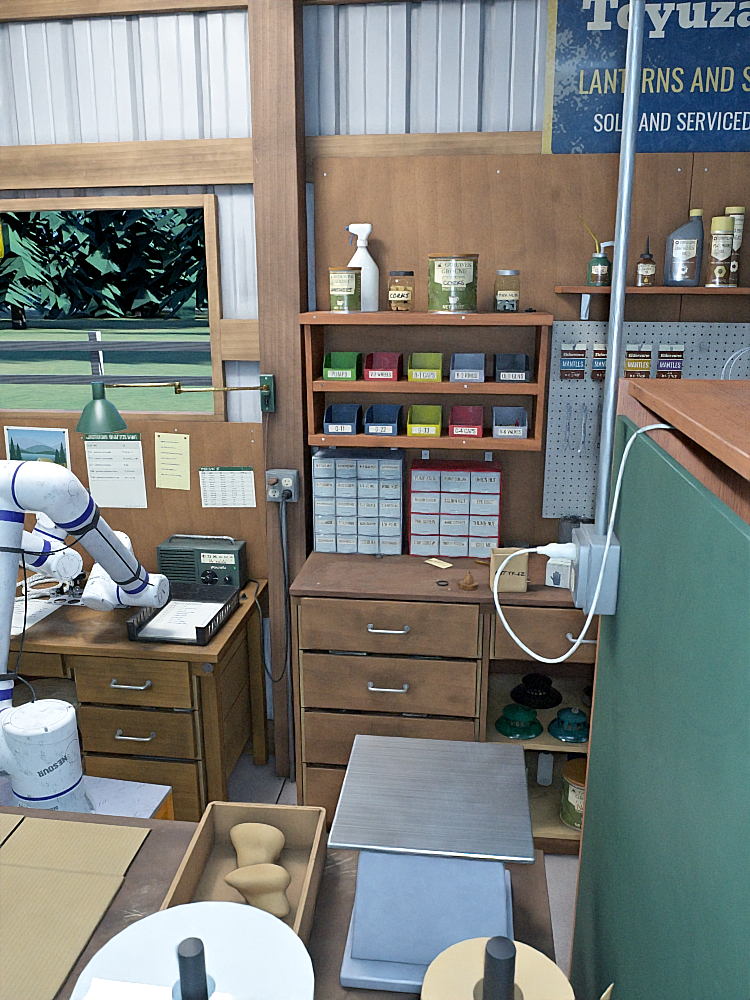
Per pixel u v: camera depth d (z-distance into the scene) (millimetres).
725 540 644
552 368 2644
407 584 2470
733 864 597
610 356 1061
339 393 2762
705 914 659
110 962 756
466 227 2583
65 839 1382
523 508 2801
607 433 1086
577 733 2537
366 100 2568
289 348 2626
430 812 1073
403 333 2683
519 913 1228
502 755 1203
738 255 2447
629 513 1035
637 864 917
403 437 2568
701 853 677
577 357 2564
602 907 1125
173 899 1154
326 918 1220
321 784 2597
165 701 2460
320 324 2654
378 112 2570
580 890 1330
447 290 2418
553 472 2733
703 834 674
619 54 2408
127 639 2489
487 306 2639
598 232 2538
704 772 678
